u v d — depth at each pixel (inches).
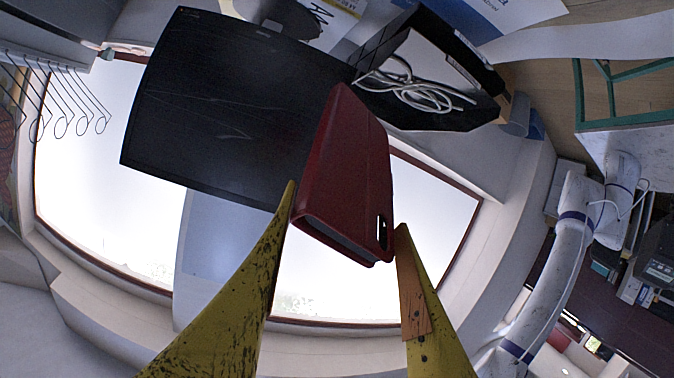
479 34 11.67
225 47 13.02
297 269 64.93
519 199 63.41
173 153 14.00
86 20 13.34
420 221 72.76
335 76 16.00
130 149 12.71
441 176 69.40
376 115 24.76
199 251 25.32
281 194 17.35
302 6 12.26
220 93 13.94
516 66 39.36
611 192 9.46
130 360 36.67
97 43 21.85
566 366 63.09
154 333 43.55
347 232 4.37
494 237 69.82
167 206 50.16
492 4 7.87
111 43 26.19
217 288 48.78
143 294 52.05
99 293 40.78
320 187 4.28
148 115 12.59
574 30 3.91
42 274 26.24
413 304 4.10
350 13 12.26
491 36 11.01
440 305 3.85
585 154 43.94
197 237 24.83
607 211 9.65
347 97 7.17
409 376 3.22
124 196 45.66
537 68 33.52
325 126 5.70
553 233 73.90
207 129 14.37
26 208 23.76
